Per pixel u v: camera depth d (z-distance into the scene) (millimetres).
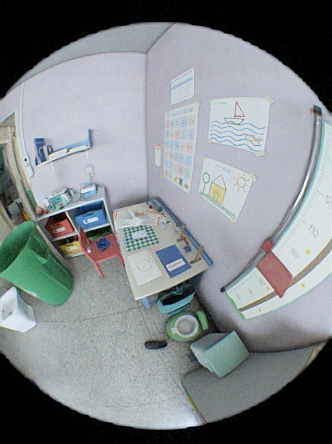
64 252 1205
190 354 555
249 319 392
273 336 215
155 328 779
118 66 376
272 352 168
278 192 238
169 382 363
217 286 654
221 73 154
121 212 1097
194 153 551
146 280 604
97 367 405
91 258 914
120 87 596
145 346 630
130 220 958
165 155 852
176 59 220
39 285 559
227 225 497
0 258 350
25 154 539
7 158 628
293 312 166
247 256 413
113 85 552
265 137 202
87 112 664
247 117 216
